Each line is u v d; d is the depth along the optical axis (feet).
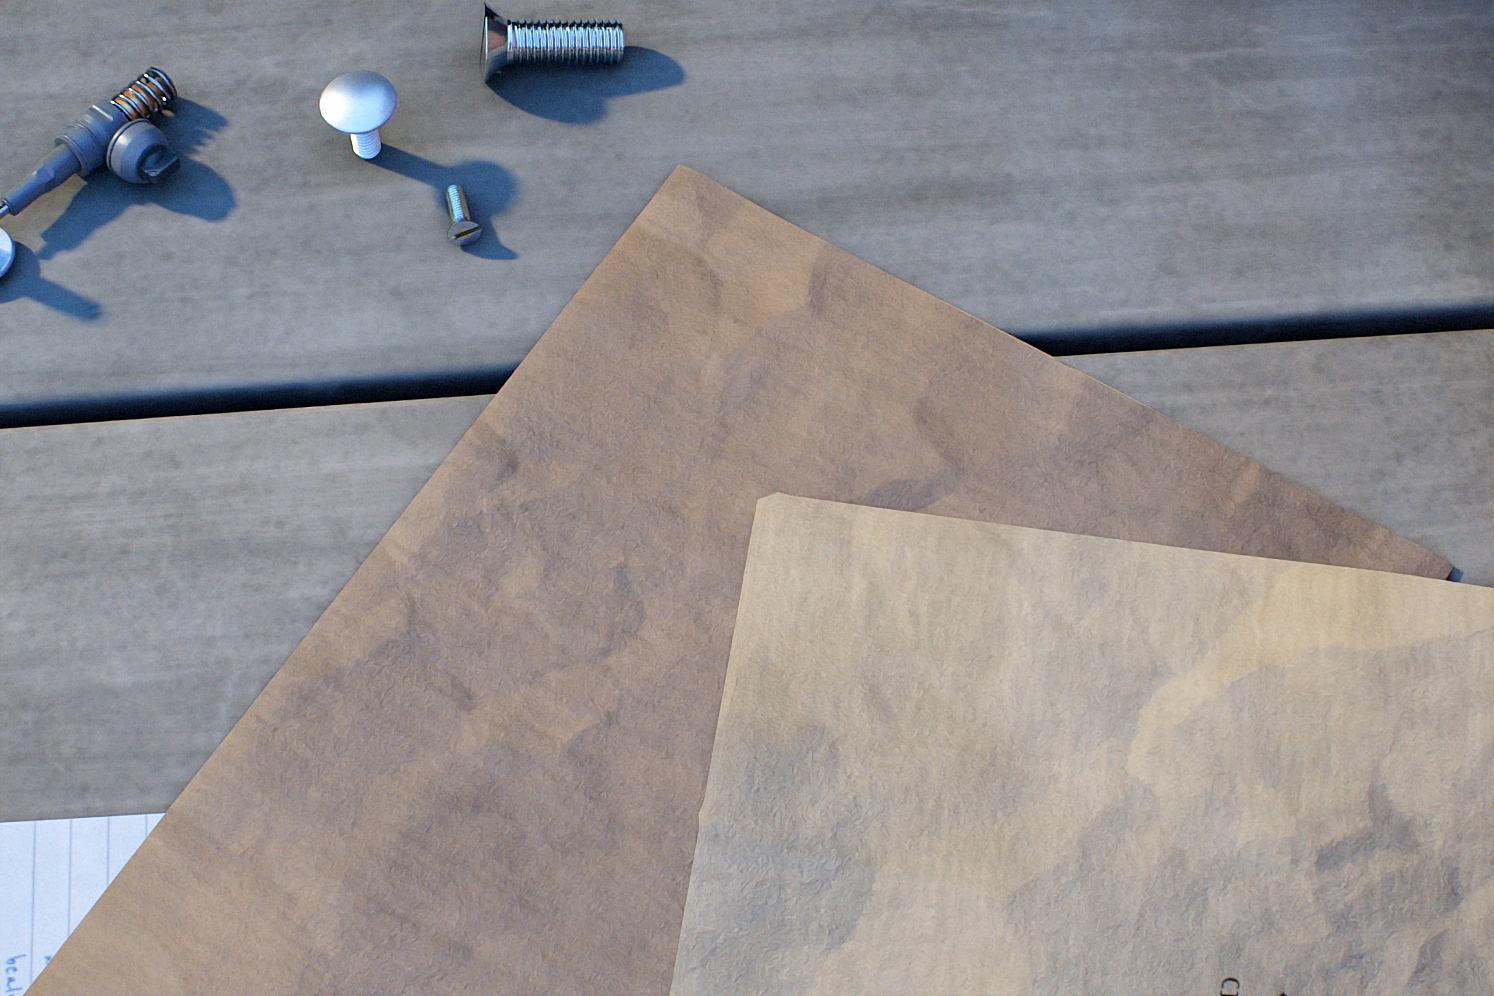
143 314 2.073
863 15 2.206
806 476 2.001
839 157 2.139
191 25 2.204
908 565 1.961
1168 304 2.075
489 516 1.984
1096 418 2.024
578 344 2.050
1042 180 2.129
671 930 1.835
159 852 1.856
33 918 1.841
